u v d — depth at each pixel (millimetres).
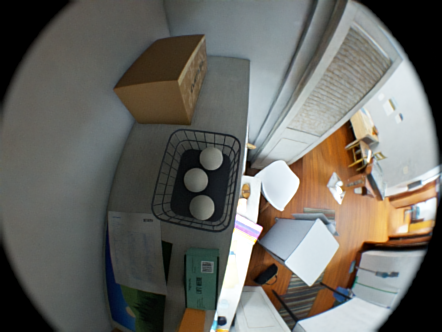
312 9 166
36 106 77
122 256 343
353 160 1942
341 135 2094
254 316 789
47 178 150
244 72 555
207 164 368
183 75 298
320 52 340
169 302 305
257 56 560
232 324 745
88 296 200
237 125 465
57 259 140
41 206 127
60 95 137
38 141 111
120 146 434
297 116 770
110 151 385
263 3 243
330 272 1400
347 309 435
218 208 388
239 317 779
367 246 1417
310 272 756
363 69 241
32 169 102
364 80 293
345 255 1454
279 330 531
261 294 1232
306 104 646
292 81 610
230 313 667
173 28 430
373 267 824
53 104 126
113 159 407
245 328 623
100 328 153
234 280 751
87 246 276
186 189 404
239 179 414
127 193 404
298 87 602
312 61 412
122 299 290
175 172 422
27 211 78
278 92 764
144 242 361
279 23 327
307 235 847
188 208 389
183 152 436
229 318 651
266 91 798
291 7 213
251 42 482
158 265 342
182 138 453
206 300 254
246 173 1890
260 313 832
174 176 418
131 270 331
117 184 412
